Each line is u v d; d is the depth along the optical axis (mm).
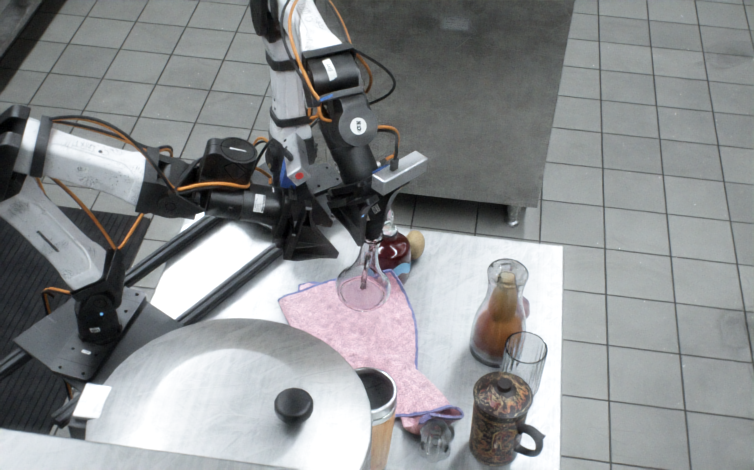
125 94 3775
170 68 3904
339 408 1097
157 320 1733
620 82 3930
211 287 1829
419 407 1620
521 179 3120
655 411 2795
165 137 3598
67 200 3343
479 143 3053
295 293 1802
